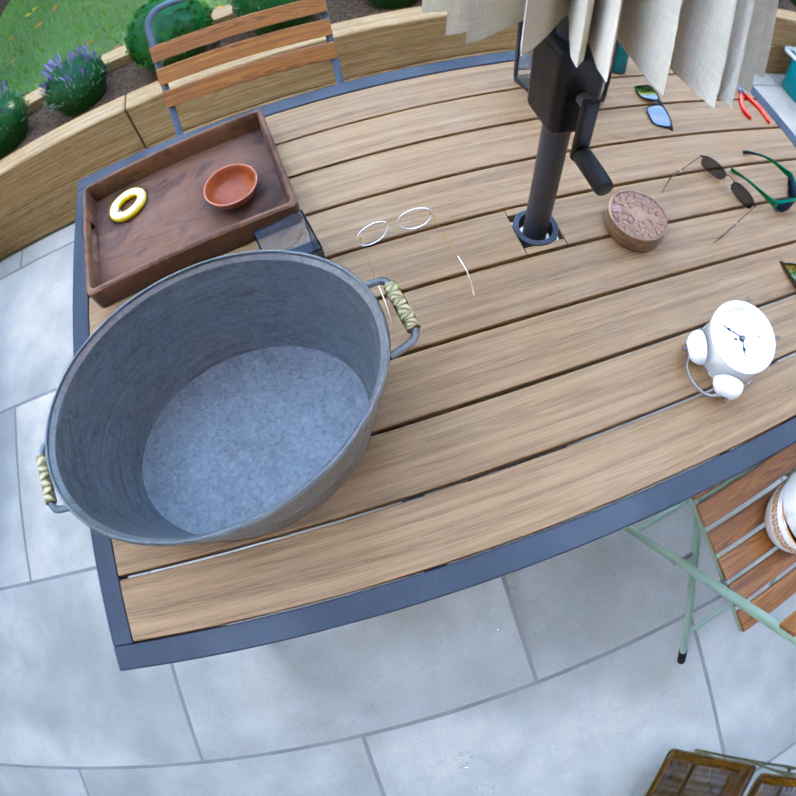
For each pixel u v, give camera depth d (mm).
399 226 837
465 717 1229
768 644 1188
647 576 1308
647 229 771
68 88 1484
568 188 844
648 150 868
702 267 789
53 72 1475
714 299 757
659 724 1159
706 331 700
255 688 1290
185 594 673
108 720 1263
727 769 994
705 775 1007
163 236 864
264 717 1261
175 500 713
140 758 1221
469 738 1208
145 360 683
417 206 848
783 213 808
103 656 1333
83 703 1282
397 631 1322
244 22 1062
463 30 367
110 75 1695
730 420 692
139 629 658
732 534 898
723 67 292
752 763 1025
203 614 662
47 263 1831
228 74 1139
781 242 787
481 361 751
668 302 761
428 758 1197
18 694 1288
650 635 1252
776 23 1652
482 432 718
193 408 756
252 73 1150
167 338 685
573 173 855
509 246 811
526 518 676
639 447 692
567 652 1263
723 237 795
